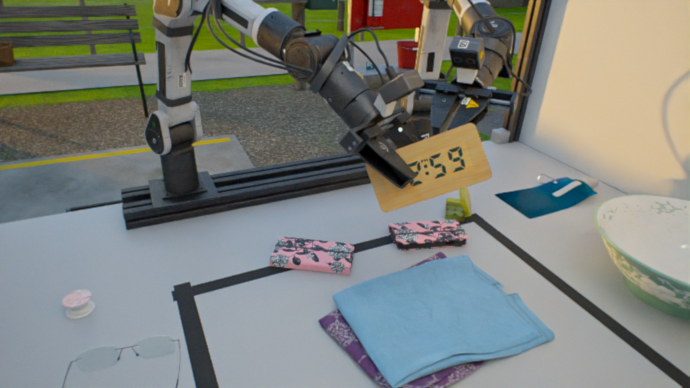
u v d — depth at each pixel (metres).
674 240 0.847
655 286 0.690
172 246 0.863
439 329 0.672
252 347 0.655
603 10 1.078
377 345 0.621
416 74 0.578
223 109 4.099
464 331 0.671
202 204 0.948
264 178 1.061
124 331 0.675
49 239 0.872
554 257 0.869
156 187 0.969
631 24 1.025
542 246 0.900
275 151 3.315
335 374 0.618
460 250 0.879
